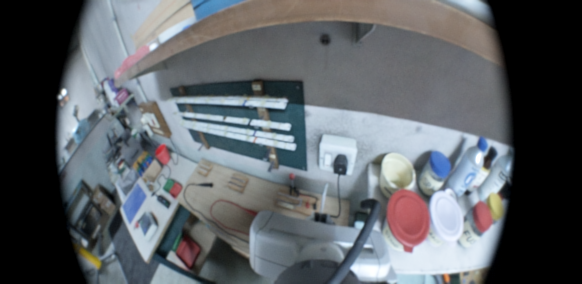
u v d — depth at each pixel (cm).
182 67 48.0
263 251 15.8
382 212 31.9
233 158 69.6
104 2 39.3
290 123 44.4
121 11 40.4
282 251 15.3
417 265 21.5
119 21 44.8
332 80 33.3
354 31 25.2
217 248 128.5
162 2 24.4
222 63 41.3
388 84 28.3
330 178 52.7
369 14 7.6
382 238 17.2
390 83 28.0
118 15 42.5
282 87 38.6
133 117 118.6
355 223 55.5
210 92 49.2
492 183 17.5
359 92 32.3
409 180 31.6
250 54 36.8
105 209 144.0
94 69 128.5
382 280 12.3
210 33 12.3
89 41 81.7
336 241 17.3
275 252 15.5
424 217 22.1
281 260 15.4
